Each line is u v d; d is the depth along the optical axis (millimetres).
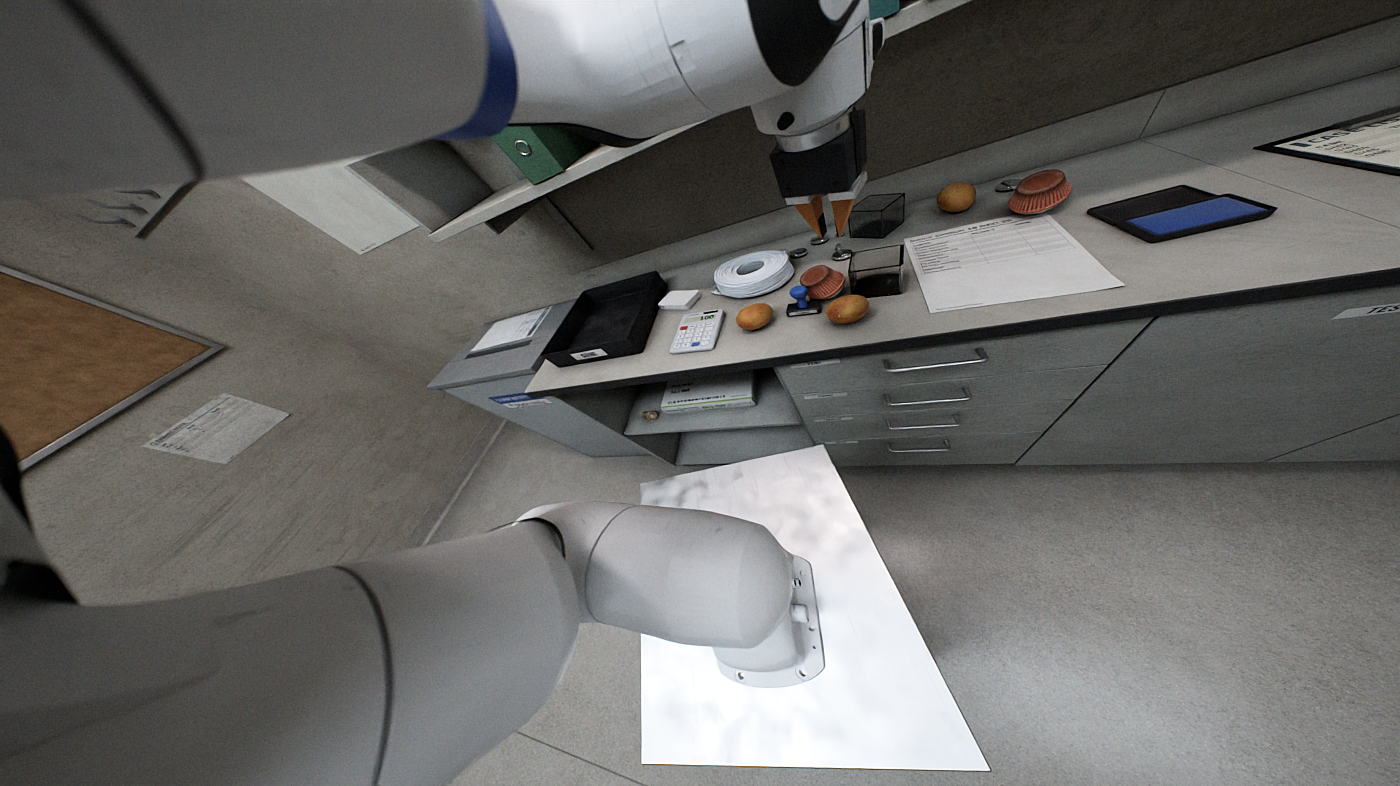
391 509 1733
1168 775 639
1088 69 575
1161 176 557
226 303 1386
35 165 53
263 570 1341
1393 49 514
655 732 441
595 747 980
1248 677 676
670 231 936
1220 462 827
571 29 187
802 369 650
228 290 1391
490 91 129
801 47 169
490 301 1284
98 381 1111
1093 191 592
